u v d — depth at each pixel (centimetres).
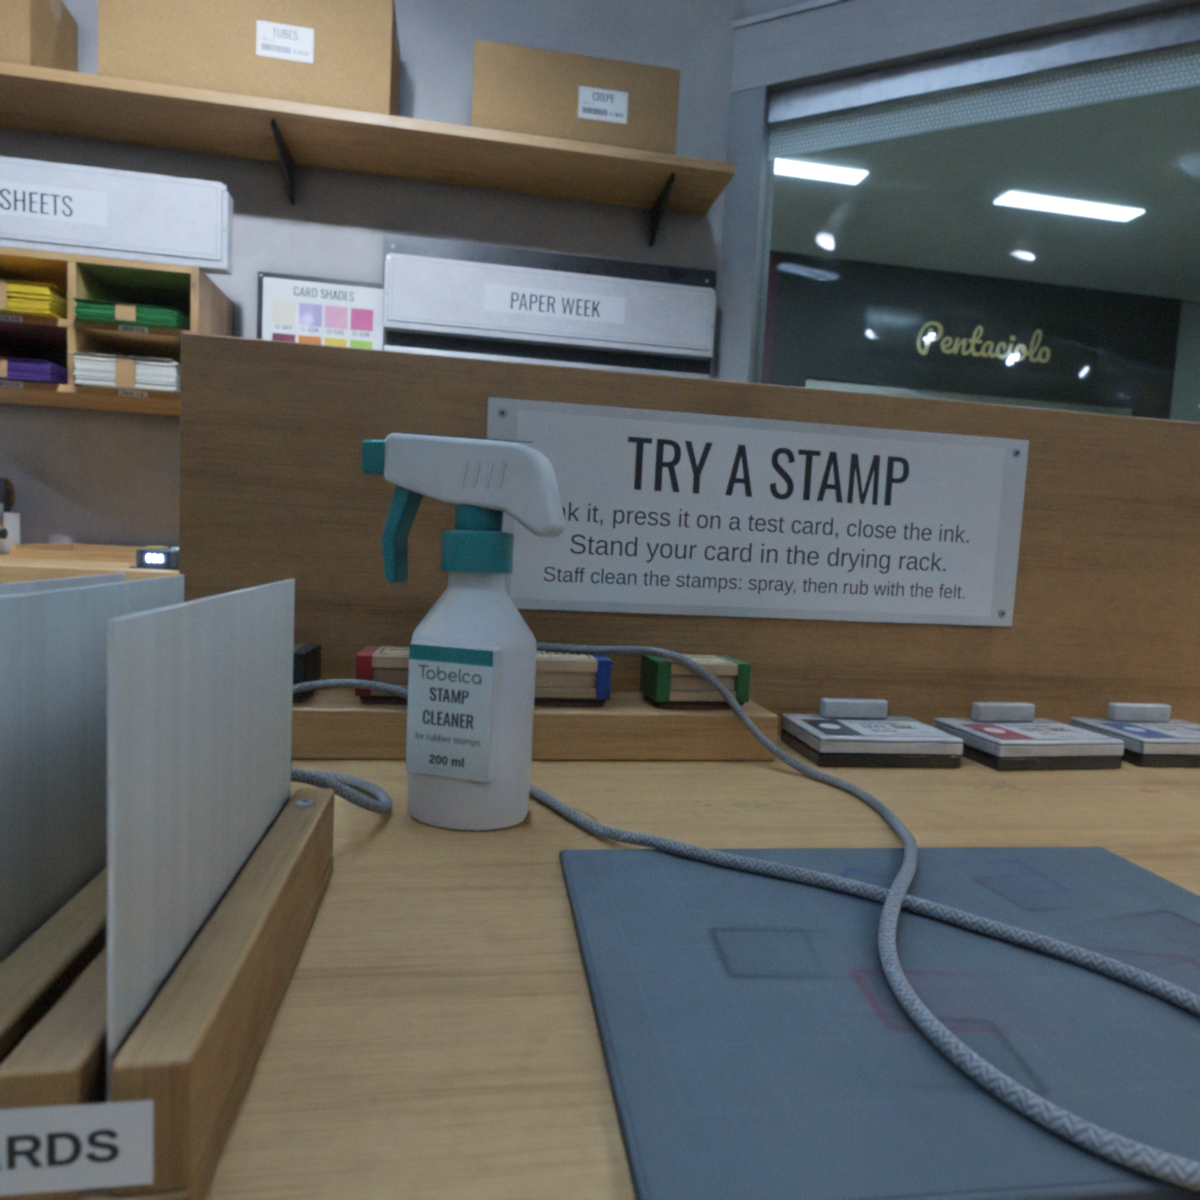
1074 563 59.8
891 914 26.0
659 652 48.8
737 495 54.6
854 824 38.5
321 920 26.3
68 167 168.0
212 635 19.4
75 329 171.5
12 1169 13.8
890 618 57.4
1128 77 183.0
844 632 57.1
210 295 182.7
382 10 179.0
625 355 217.6
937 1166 16.2
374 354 50.2
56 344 188.7
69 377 172.0
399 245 205.5
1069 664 60.4
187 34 172.6
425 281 202.6
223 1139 16.4
